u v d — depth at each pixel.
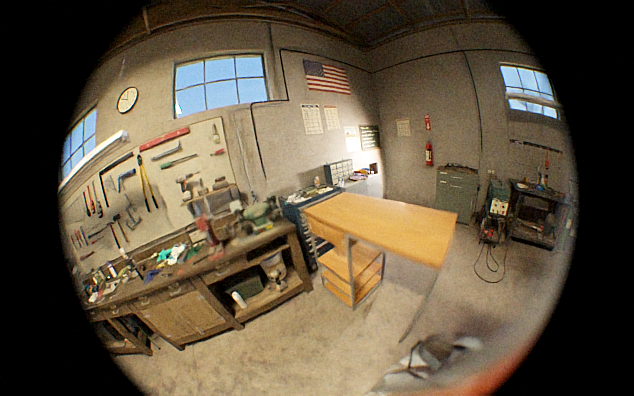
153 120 0.800
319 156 2.119
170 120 0.934
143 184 0.850
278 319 1.206
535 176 0.618
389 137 2.901
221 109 1.250
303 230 1.575
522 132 0.669
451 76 1.344
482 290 0.771
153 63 0.519
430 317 0.858
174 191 1.095
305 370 0.692
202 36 0.757
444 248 0.510
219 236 1.218
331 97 2.053
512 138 0.883
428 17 0.873
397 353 0.679
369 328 0.981
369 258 1.249
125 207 0.709
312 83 1.801
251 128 1.502
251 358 0.772
